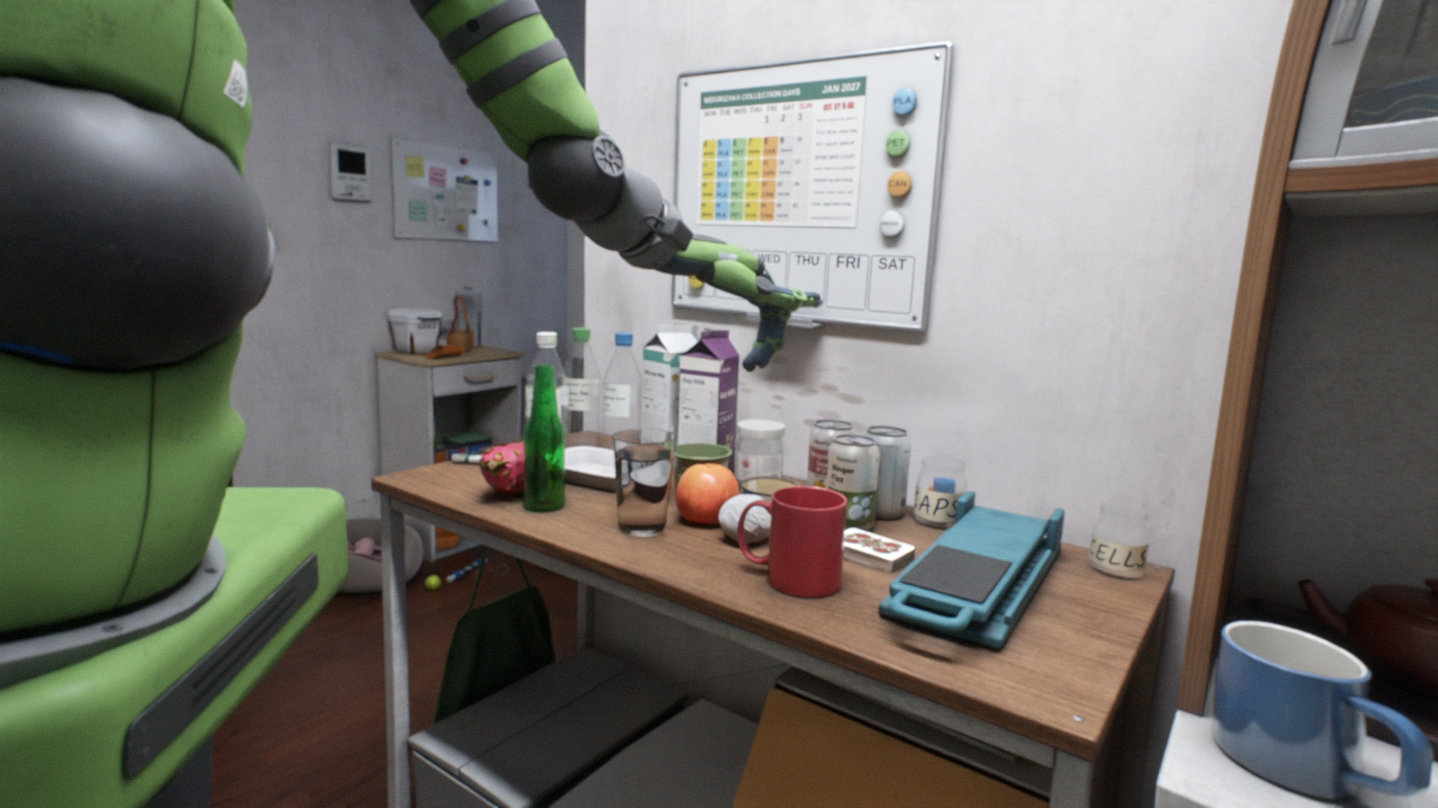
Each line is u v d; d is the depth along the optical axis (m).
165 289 0.334
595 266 1.486
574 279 3.339
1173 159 0.925
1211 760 0.626
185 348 0.364
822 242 1.190
